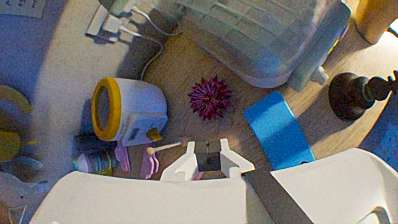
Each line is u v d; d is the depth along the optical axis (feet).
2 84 0.247
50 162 0.942
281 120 0.632
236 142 0.779
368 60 0.355
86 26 0.552
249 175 0.174
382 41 0.255
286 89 0.640
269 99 0.661
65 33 0.475
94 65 0.794
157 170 1.090
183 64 0.948
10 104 0.353
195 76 0.902
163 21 0.914
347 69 0.447
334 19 0.305
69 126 0.943
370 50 0.333
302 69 0.413
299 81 0.442
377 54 0.304
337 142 0.495
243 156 0.758
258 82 0.549
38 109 0.592
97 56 0.763
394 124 1.178
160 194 0.164
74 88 0.778
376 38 0.258
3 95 0.256
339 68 0.474
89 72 0.799
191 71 0.917
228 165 0.265
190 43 0.919
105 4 0.192
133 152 1.247
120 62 0.947
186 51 0.936
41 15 0.276
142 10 0.732
